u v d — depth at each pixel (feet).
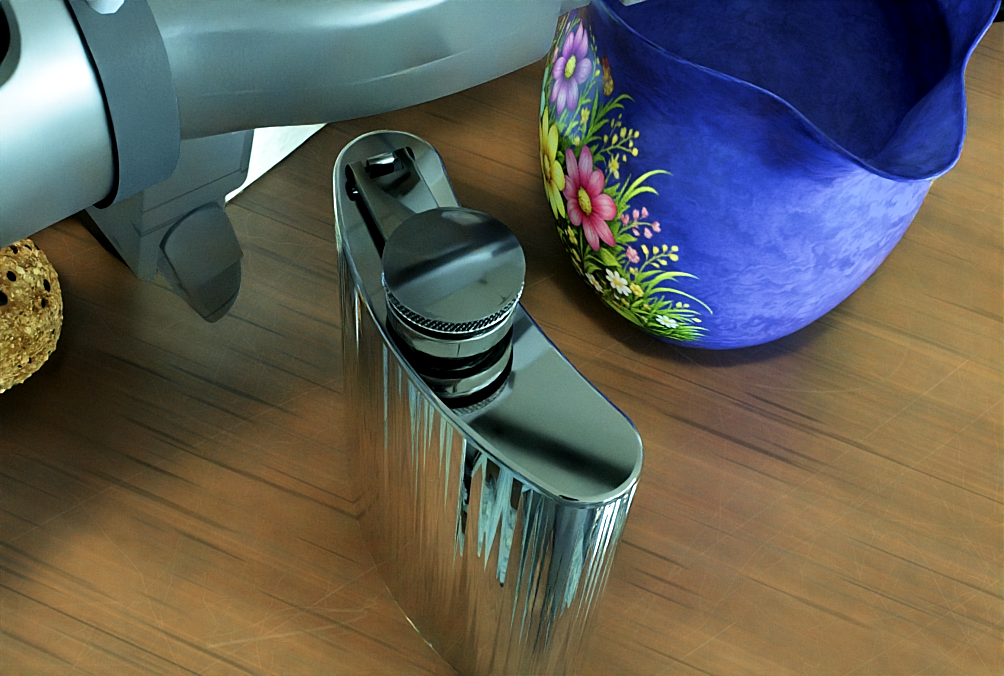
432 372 0.923
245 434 1.323
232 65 0.756
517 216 1.466
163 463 1.304
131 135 0.741
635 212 1.170
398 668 1.216
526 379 0.924
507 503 0.927
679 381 1.373
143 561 1.255
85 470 1.297
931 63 1.266
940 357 1.401
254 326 1.384
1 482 1.288
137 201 0.917
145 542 1.264
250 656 1.215
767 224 1.134
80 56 0.708
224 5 0.735
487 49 0.820
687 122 1.093
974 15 1.130
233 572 1.253
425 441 0.962
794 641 1.244
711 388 1.371
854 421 1.359
